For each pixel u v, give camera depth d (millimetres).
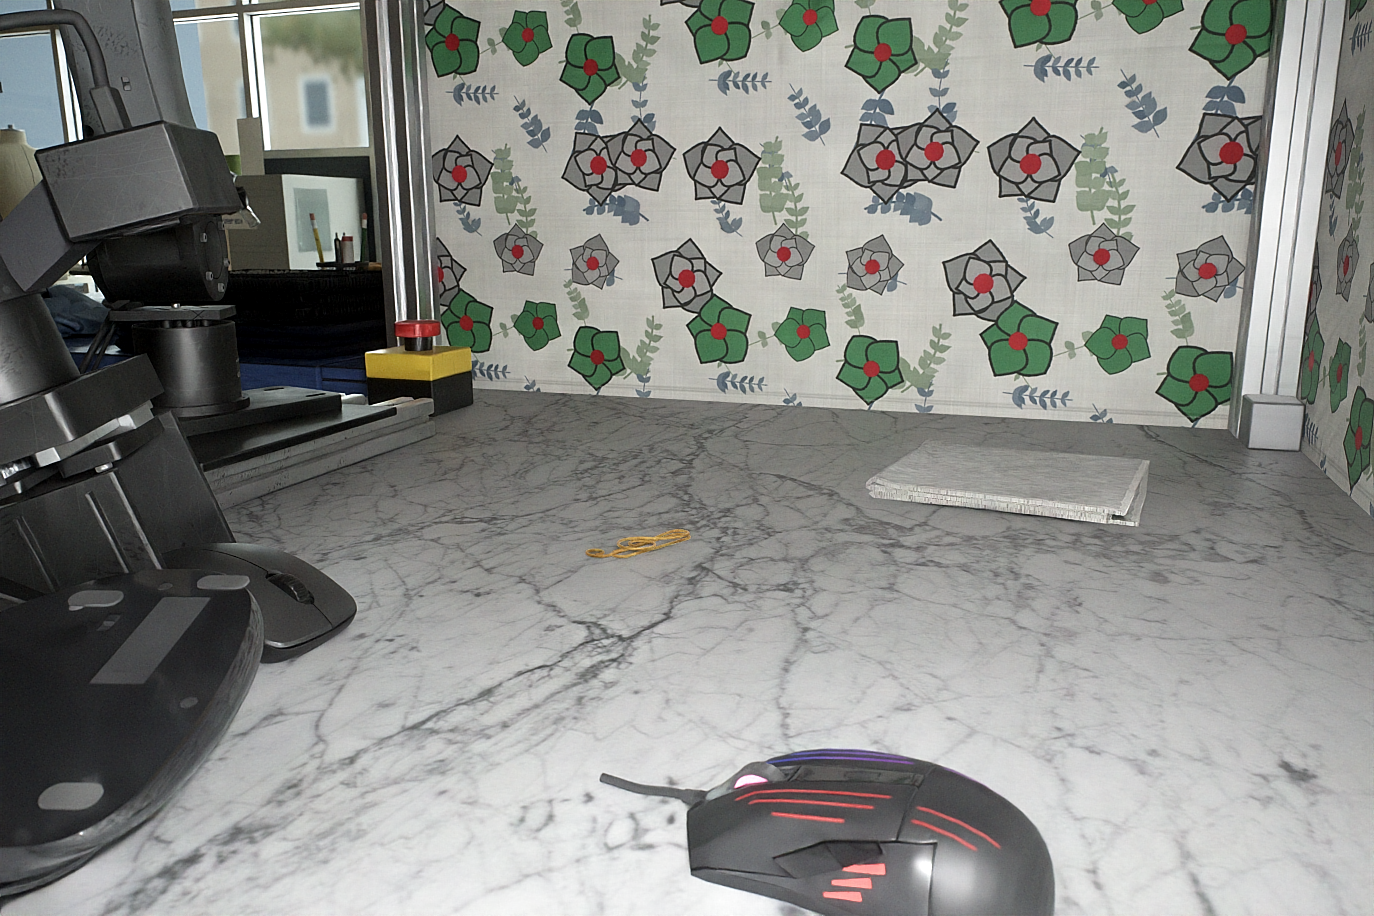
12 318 385
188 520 463
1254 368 800
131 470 454
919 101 874
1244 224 817
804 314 943
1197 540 558
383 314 1403
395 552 540
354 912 259
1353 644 421
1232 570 510
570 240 1000
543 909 260
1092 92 831
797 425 871
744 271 952
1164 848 285
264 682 389
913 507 623
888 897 245
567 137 979
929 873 242
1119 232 846
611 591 483
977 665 402
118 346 1360
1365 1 689
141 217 368
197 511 463
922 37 862
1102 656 410
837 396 949
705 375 985
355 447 735
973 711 365
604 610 460
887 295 916
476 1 979
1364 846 286
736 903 263
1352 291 671
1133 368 864
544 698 375
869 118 889
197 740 272
